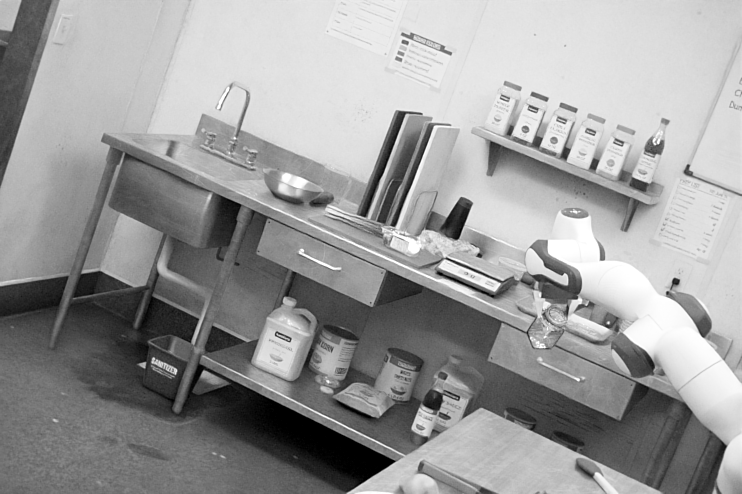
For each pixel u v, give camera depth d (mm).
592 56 5235
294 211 4981
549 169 5320
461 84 5429
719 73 5068
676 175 5143
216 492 4584
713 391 2651
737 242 5080
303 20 5658
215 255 5868
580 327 4753
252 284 5812
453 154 5457
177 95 5890
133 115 5792
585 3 5233
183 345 5422
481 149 5414
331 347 5342
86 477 4337
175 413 5149
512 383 5424
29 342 5324
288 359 5131
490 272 4831
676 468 5209
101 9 5245
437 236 5169
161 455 4719
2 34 5972
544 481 3143
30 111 5090
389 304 5593
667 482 5224
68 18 5059
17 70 4996
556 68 5287
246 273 5820
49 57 5060
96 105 5492
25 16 4971
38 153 5252
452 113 5449
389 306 5593
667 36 5129
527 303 4842
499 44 5364
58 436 4565
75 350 5422
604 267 2932
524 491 3025
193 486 4564
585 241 3149
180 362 5212
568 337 4567
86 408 4886
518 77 5344
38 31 4954
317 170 5639
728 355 5115
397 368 5343
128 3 5402
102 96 5506
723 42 5057
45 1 4936
